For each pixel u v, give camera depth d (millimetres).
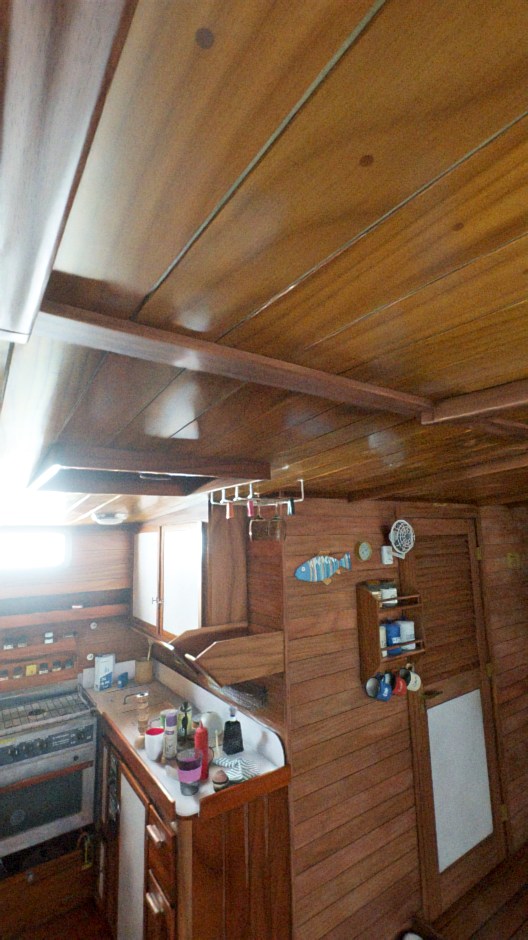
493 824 2439
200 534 2013
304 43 219
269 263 407
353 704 1971
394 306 489
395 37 216
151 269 417
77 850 2229
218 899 1504
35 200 267
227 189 316
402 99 247
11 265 336
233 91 243
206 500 2028
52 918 2146
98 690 2698
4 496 1604
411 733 2145
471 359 650
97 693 2672
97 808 2241
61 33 175
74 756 2196
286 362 663
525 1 200
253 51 222
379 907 1893
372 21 209
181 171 299
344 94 245
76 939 2029
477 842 2347
